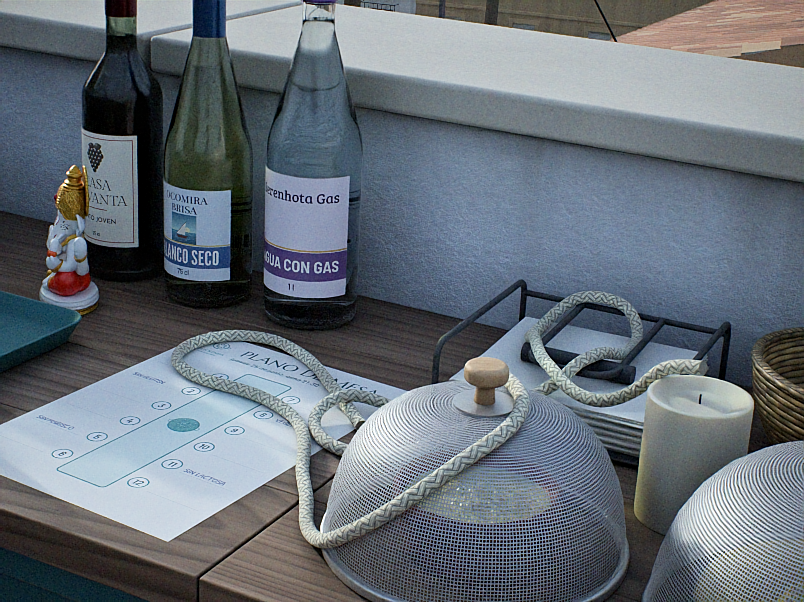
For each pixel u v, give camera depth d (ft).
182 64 4.484
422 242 4.355
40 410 3.597
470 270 4.303
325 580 2.919
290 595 2.860
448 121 4.109
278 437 3.522
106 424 3.542
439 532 2.895
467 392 3.012
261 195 4.589
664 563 2.752
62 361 3.894
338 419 3.636
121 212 4.412
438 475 2.761
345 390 3.650
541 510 2.781
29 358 3.868
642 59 4.560
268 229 4.149
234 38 4.545
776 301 3.881
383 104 4.185
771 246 3.844
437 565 2.768
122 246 4.449
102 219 4.427
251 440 3.499
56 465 3.326
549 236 4.148
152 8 4.988
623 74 4.313
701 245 3.937
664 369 3.209
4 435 3.457
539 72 4.277
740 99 4.057
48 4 4.957
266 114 4.493
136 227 4.442
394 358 4.031
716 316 3.974
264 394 3.681
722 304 3.956
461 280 4.328
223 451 3.436
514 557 2.761
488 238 4.244
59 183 4.981
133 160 4.366
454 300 4.359
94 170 4.387
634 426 3.446
